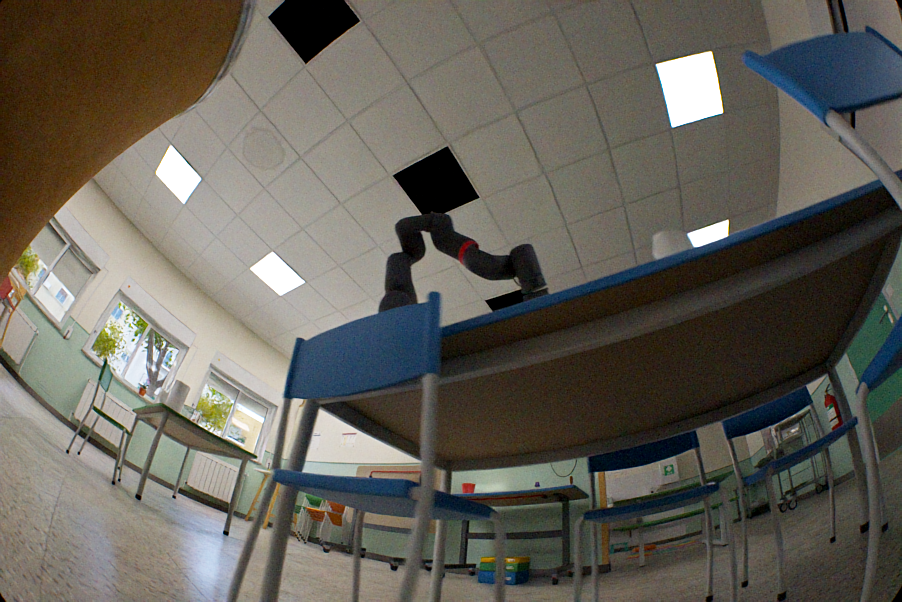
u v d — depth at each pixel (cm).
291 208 308.5
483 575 180.4
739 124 187.8
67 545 16.3
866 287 32.7
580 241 311.9
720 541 152.3
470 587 155.4
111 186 275.4
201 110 221.5
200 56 34.0
